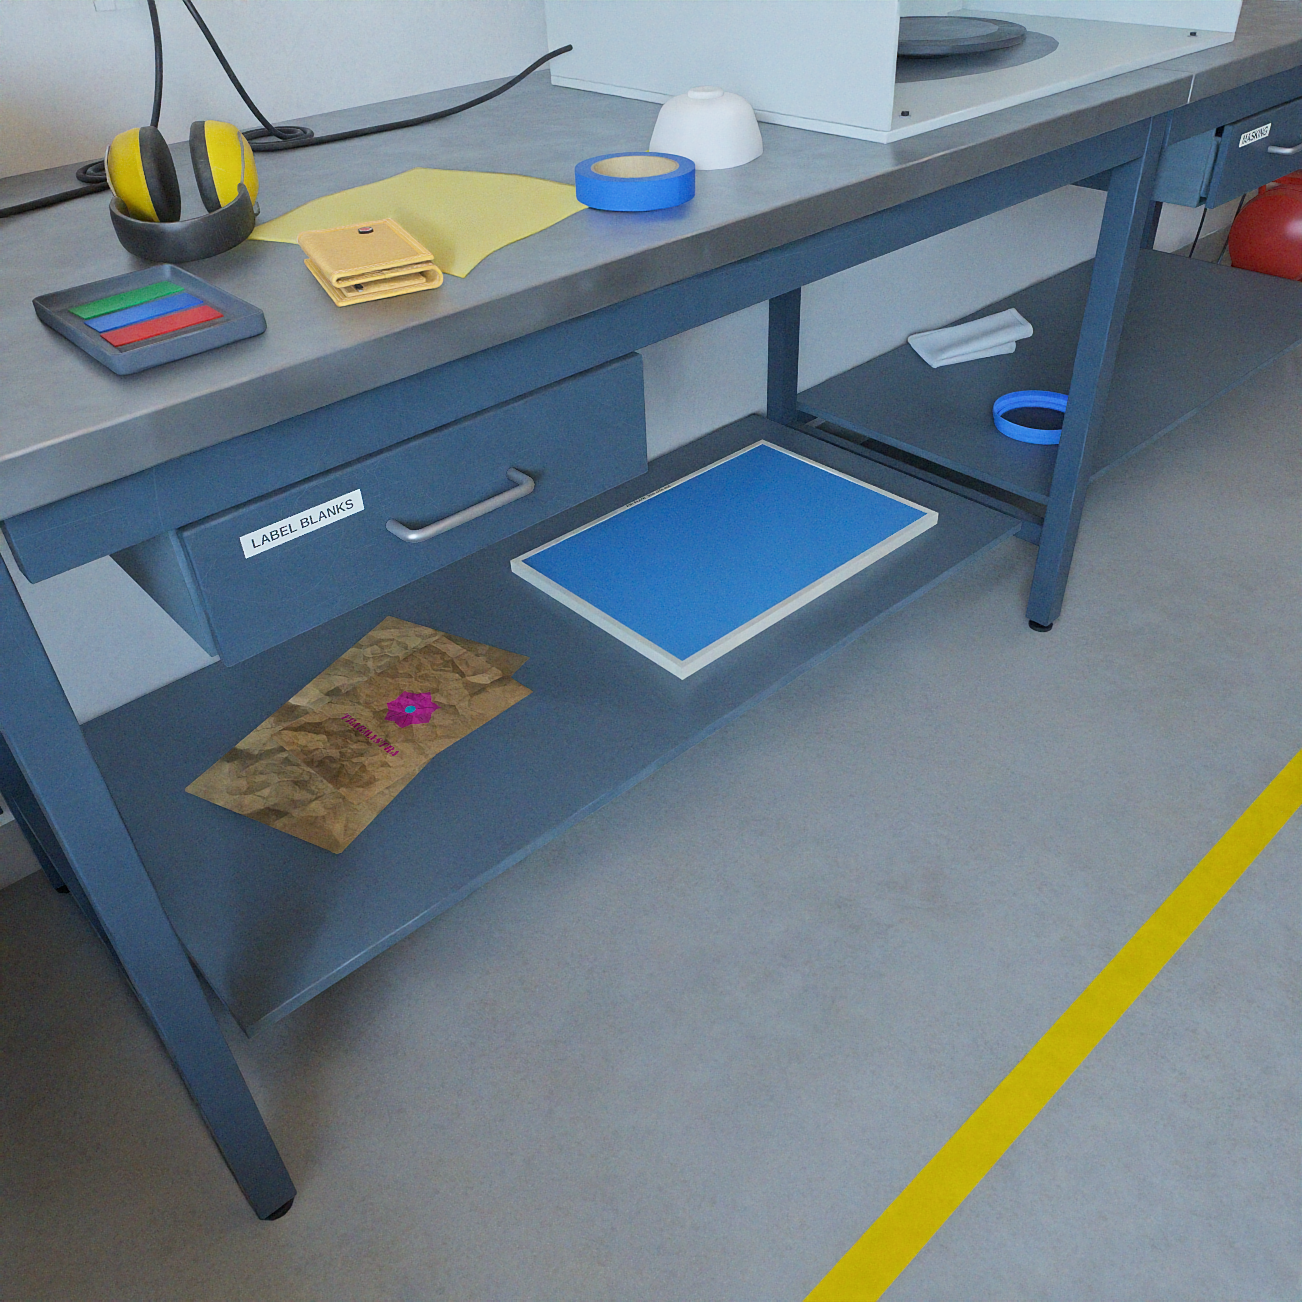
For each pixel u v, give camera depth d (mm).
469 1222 1169
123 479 728
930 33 1468
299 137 1272
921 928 1454
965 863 1540
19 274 925
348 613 1710
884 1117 1245
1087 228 2875
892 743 1744
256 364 742
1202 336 2449
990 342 2354
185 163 1224
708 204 1004
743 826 1614
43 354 774
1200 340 2431
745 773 1703
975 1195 1170
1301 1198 1152
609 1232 1155
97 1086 1315
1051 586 1895
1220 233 3441
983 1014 1346
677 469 2044
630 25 1352
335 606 888
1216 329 2478
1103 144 1385
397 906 1239
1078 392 1699
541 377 932
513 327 854
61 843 830
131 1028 1379
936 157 1120
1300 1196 1154
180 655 1614
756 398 2256
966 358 2374
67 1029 1381
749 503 1893
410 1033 1358
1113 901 1476
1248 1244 1118
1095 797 1631
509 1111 1270
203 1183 1215
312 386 760
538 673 1570
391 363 794
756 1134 1235
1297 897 1468
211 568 799
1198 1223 1137
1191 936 1425
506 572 1785
